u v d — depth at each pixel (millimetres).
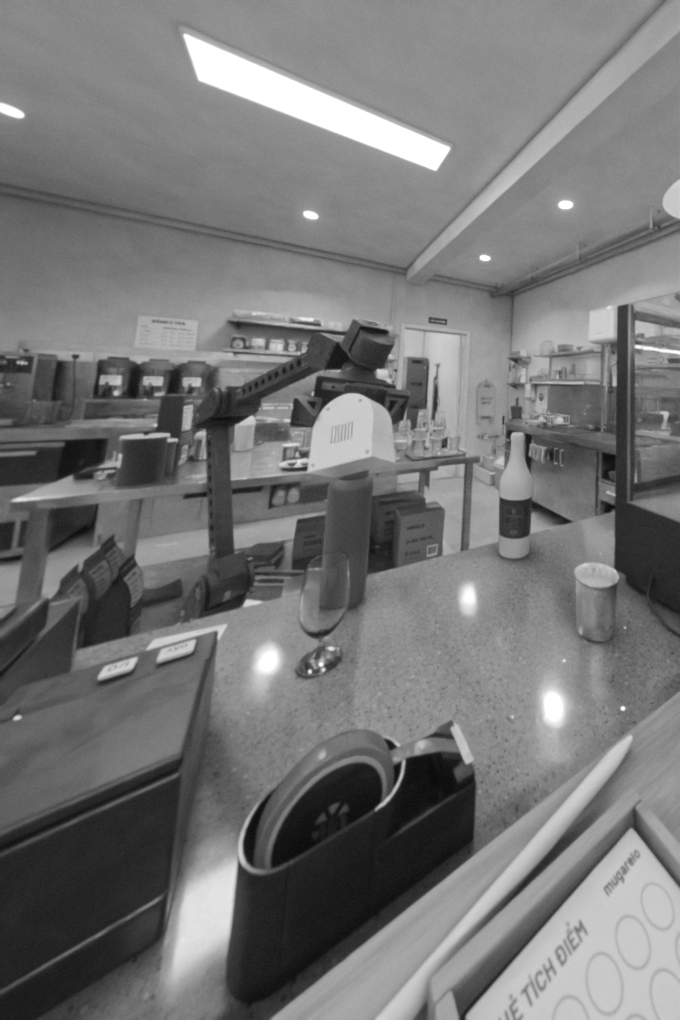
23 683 367
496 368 5216
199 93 1818
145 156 2355
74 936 219
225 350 3288
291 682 454
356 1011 123
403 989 124
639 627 579
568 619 593
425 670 479
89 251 3015
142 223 3207
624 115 1653
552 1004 117
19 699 306
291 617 578
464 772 309
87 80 1758
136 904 234
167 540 2709
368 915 255
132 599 1323
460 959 122
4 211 2776
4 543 2337
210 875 276
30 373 2582
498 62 1593
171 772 250
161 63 1649
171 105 1904
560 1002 117
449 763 312
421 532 1977
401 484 4382
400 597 640
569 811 177
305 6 1378
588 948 129
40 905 212
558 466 3215
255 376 3600
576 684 464
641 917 137
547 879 142
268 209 3042
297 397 466
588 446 2937
